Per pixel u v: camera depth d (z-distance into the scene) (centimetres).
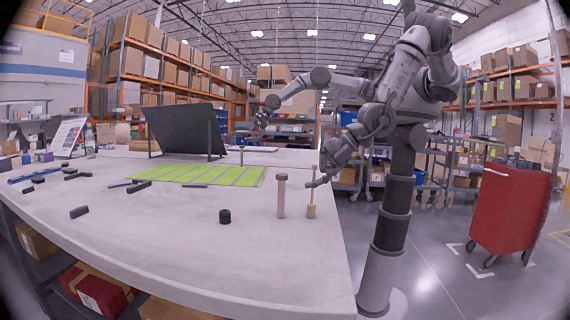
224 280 23.8
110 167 78.7
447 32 29.2
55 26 279.2
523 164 109.7
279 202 42.4
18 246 47.5
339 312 19.5
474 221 155.9
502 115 583.4
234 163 99.0
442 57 35.9
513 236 116.9
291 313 20.0
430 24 28.9
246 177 73.2
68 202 37.6
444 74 41.3
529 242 115.3
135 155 113.3
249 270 26.3
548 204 100.0
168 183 61.9
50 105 318.3
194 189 58.1
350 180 304.3
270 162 105.1
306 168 95.1
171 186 59.2
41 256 76.9
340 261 29.0
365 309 80.7
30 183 44.7
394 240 72.4
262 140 476.2
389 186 72.9
